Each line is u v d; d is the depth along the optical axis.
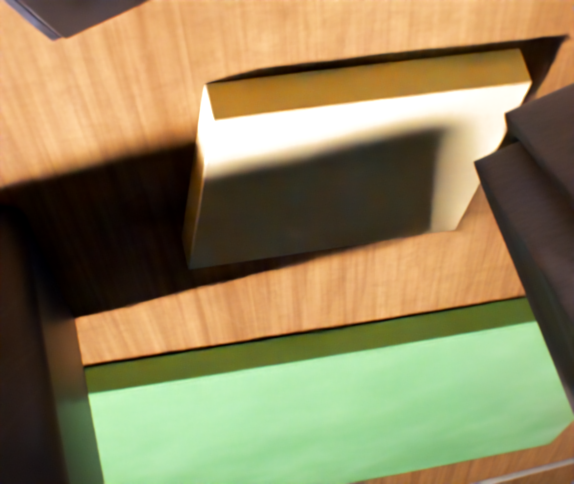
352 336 0.461
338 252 0.406
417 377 0.497
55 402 0.318
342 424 0.529
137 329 0.425
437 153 0.340
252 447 0.530
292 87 0.309
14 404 0.313
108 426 0.471
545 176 0.051
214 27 0.287
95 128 0.313
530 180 0.051
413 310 0.464
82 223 0.354
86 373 0.442
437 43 0.312
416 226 0.377
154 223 0.363
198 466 0.538
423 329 0.466
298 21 0.292
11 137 0.308
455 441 0.591
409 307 0.460
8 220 0.333
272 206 0.346
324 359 0.457
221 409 0.480
